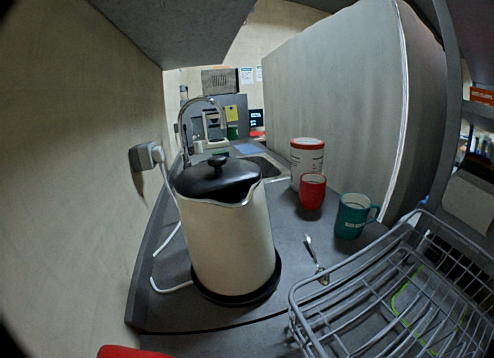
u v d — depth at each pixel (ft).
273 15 6.995
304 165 1.733
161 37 1.095
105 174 0.728
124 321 0.424
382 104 1.413
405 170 1.444
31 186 0.202
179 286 0.811
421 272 0.640
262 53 7.812
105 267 0.511
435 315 0.296
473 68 0.797
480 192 0.589
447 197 0.996
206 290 0.794
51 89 0.267
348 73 1.717
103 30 0.510
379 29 1.043
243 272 0.670
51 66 0.226
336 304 0.674
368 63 1.360
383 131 1.497
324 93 2.268
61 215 0.334
